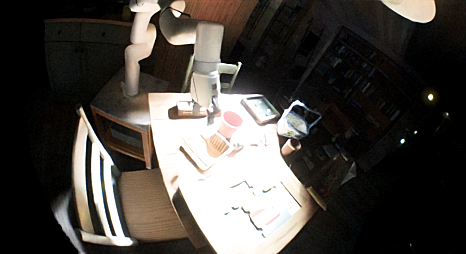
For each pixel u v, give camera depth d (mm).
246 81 2925
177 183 391
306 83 3297
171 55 1263
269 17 3491
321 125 1336
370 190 2068
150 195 462
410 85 2021
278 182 576
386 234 741
